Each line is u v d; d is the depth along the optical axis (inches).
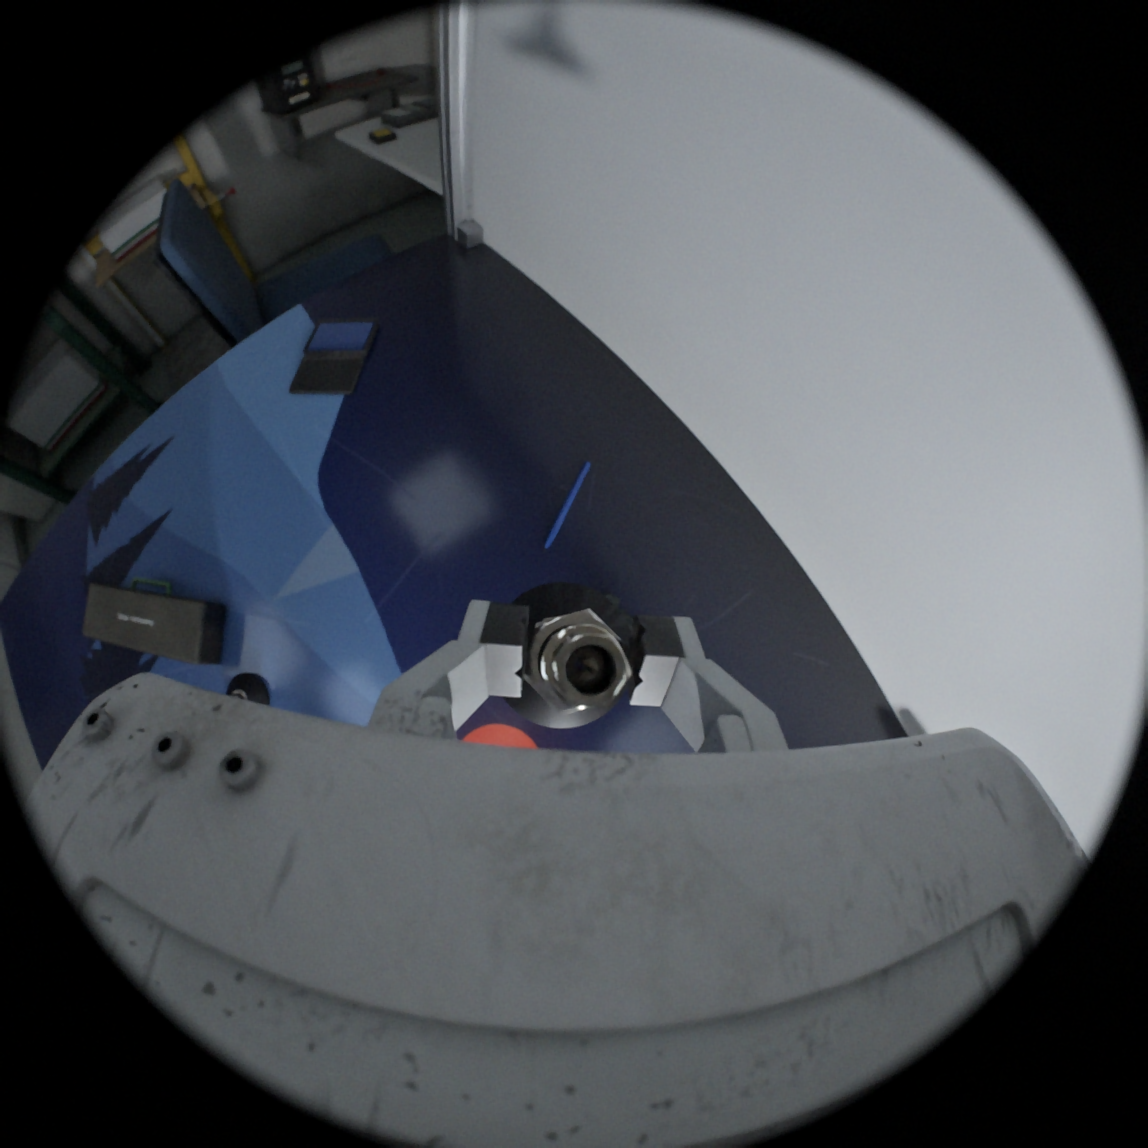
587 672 3.60
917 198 6.04
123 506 16.12
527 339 22.12
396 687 2.80
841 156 6.72
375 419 19.69
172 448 17.36
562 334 22.58
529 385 21.45
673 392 21.42
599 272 18.73
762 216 10.44
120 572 15.47
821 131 6.46
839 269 9.85
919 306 8.49
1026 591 10.17
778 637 20.80
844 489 16.20
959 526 11.90
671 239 14.09
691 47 6.24
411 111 26.01
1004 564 10.69
